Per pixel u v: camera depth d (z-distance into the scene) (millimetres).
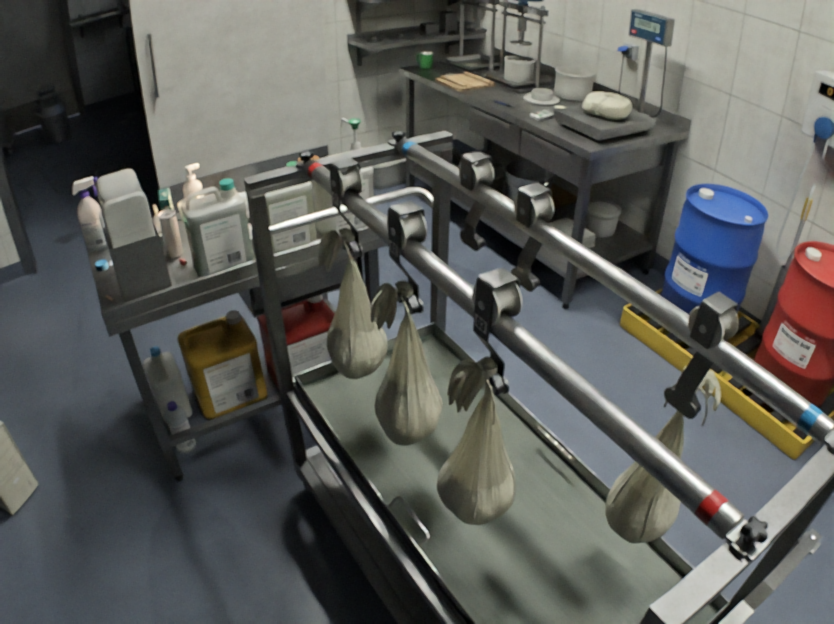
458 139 4613
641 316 3024
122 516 2054
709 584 628
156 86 3136
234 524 2063
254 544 2001
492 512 1232
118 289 1837
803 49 2132
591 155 2537
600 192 3542
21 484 2022
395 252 1196
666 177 2989
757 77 2388
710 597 614
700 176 2882
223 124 3548
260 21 3313
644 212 3297
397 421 1407
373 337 1581
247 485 2205
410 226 1169
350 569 1938
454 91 3208
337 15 3598
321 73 3713
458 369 1071
